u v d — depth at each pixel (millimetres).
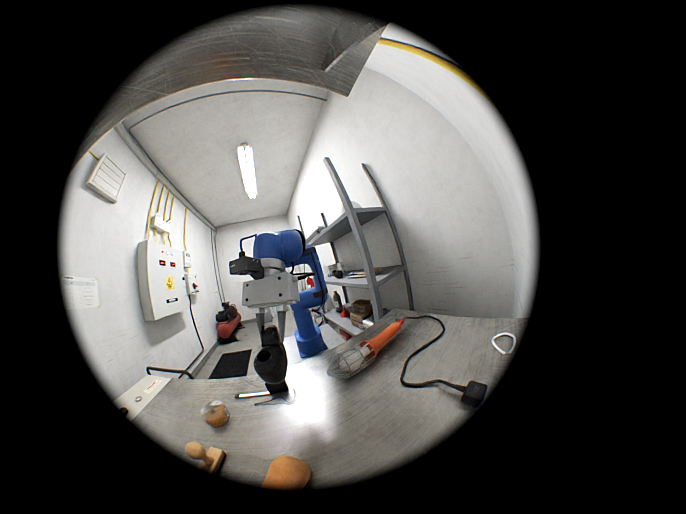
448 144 212
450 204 314
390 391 113
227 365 1102
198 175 1344
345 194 614
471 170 165
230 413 112
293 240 261
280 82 571
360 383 167
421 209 476
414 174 450
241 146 1156
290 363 377
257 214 3183
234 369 1034
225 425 77
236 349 1532
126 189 452
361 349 242
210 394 156
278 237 265
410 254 598
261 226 3406
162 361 494
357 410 103
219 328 1703
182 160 988
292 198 2759
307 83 83
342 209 794
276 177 2026
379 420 65
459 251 306
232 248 3079
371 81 331
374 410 89
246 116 849
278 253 258
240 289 2902
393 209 657
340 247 1375
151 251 730
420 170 408
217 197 1994
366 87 392
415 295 573
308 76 73
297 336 478
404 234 619
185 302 1102
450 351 103
